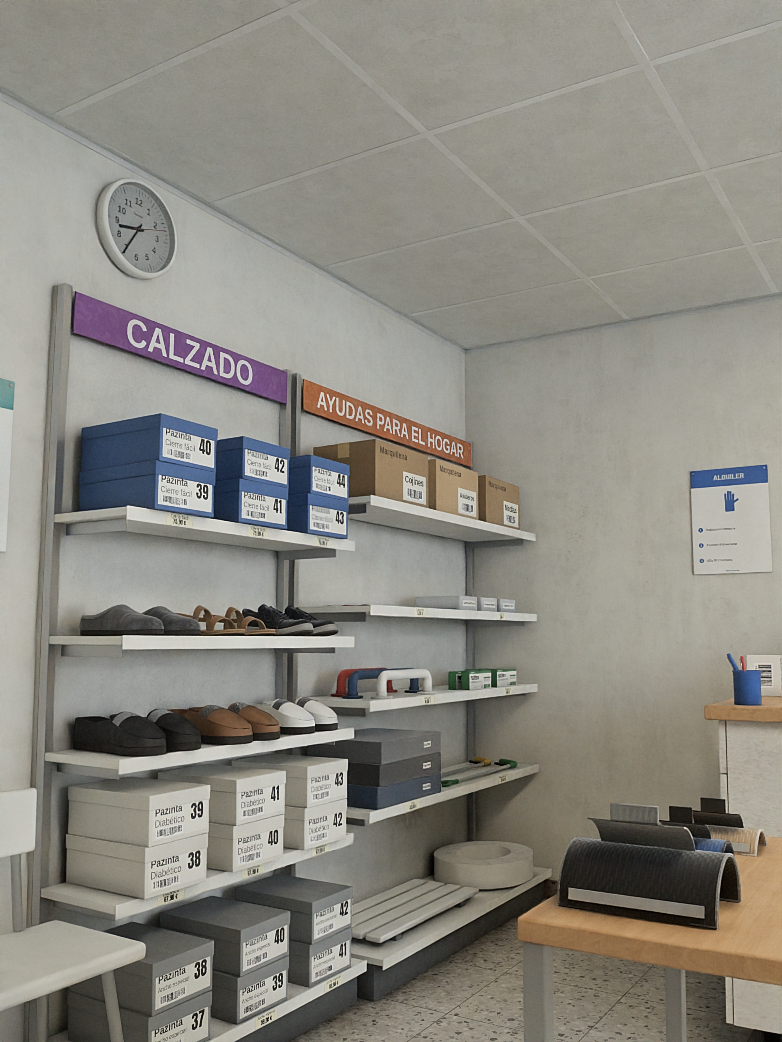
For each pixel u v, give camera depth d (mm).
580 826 3855
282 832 2513
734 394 3700
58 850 2268
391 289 3619
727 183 2751
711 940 1051
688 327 3826
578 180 2743
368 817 2848
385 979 2832
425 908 3172
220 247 2951
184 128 2459
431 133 2485
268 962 2401
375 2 1962
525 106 2357
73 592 2360
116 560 2487
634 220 3006
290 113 2391
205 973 2206
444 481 3438
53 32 2051
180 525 2291
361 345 3623
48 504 2301
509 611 3921
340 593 3364
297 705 2735
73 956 1842
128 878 2123
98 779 2388
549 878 3902
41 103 2332
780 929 1086
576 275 3472
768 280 3500
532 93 2299
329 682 3273
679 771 3665
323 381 3390
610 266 3385
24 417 2289
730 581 3636
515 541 4078
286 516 2616
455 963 3108
